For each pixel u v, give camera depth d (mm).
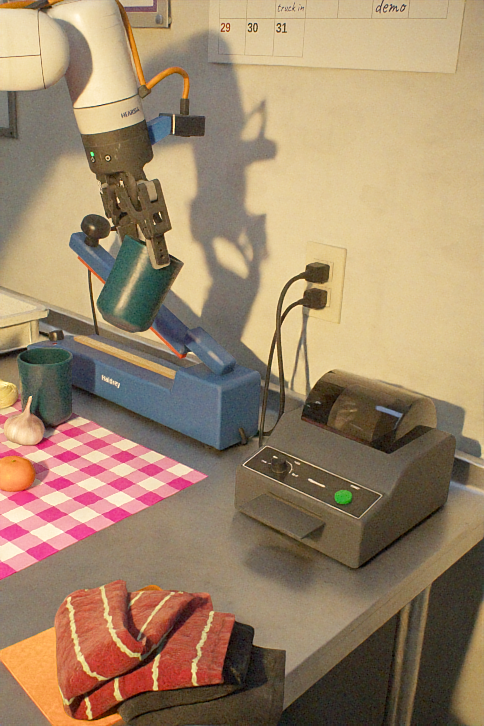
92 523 950
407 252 1094
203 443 1156
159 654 670
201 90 1271
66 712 653
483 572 1131
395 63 1038
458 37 975
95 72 846
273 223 1237
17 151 1635
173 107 1320
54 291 1662
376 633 1290
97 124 871
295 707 1462
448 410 1108
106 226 1253
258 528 959
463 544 988
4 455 1101
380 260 1125
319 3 1091
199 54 1257
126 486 1037
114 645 648
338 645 795
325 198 1162
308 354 1250
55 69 785
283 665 734
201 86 1269
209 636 700
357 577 875
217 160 1283
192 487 1044
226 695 679
